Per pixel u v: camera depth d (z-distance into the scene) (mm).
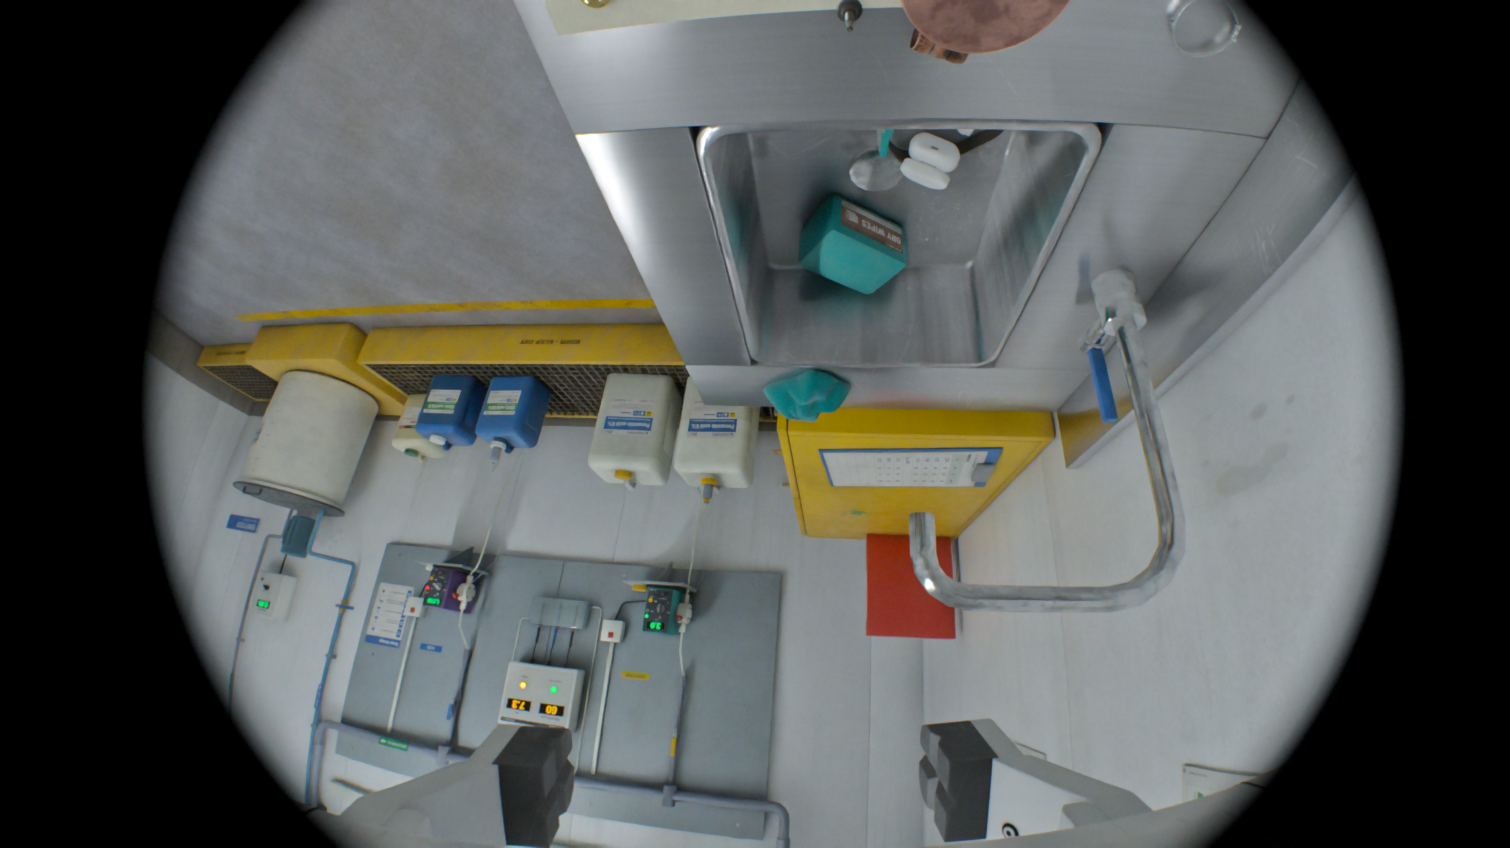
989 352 725
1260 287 406
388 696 2239
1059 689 832
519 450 2786
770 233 788
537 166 1564
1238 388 463
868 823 1914
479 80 1299
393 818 68
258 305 2328
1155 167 425
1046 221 519
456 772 84
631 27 358
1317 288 361
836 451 1019
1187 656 513
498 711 2185
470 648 2317
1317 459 363
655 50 373
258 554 2649
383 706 2220
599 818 1996
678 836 1947
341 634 2417
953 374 773
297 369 2457
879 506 1362
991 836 91
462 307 2278
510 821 88
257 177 1580
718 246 564
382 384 2639
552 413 2809
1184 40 323
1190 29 314
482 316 2338
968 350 755
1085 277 563
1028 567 1020
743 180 628
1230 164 409
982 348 746
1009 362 732
